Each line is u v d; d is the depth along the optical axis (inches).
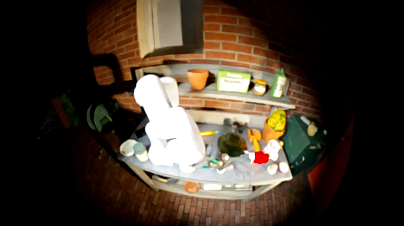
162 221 33.96
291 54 18.37
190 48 28.76
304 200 26.68
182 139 10.61
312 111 25.69
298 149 23.30
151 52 31.01
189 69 25.67
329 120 23.71
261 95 23.51
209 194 38.49
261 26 16.84
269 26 15.94
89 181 42.69
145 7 20.02
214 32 21.31
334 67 10.88
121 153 26.51
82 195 32.73
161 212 37.68
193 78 23.69
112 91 38.57
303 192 31.05
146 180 36.52
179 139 10.75
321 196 17.84
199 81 24.07
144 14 21.85
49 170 29.80
